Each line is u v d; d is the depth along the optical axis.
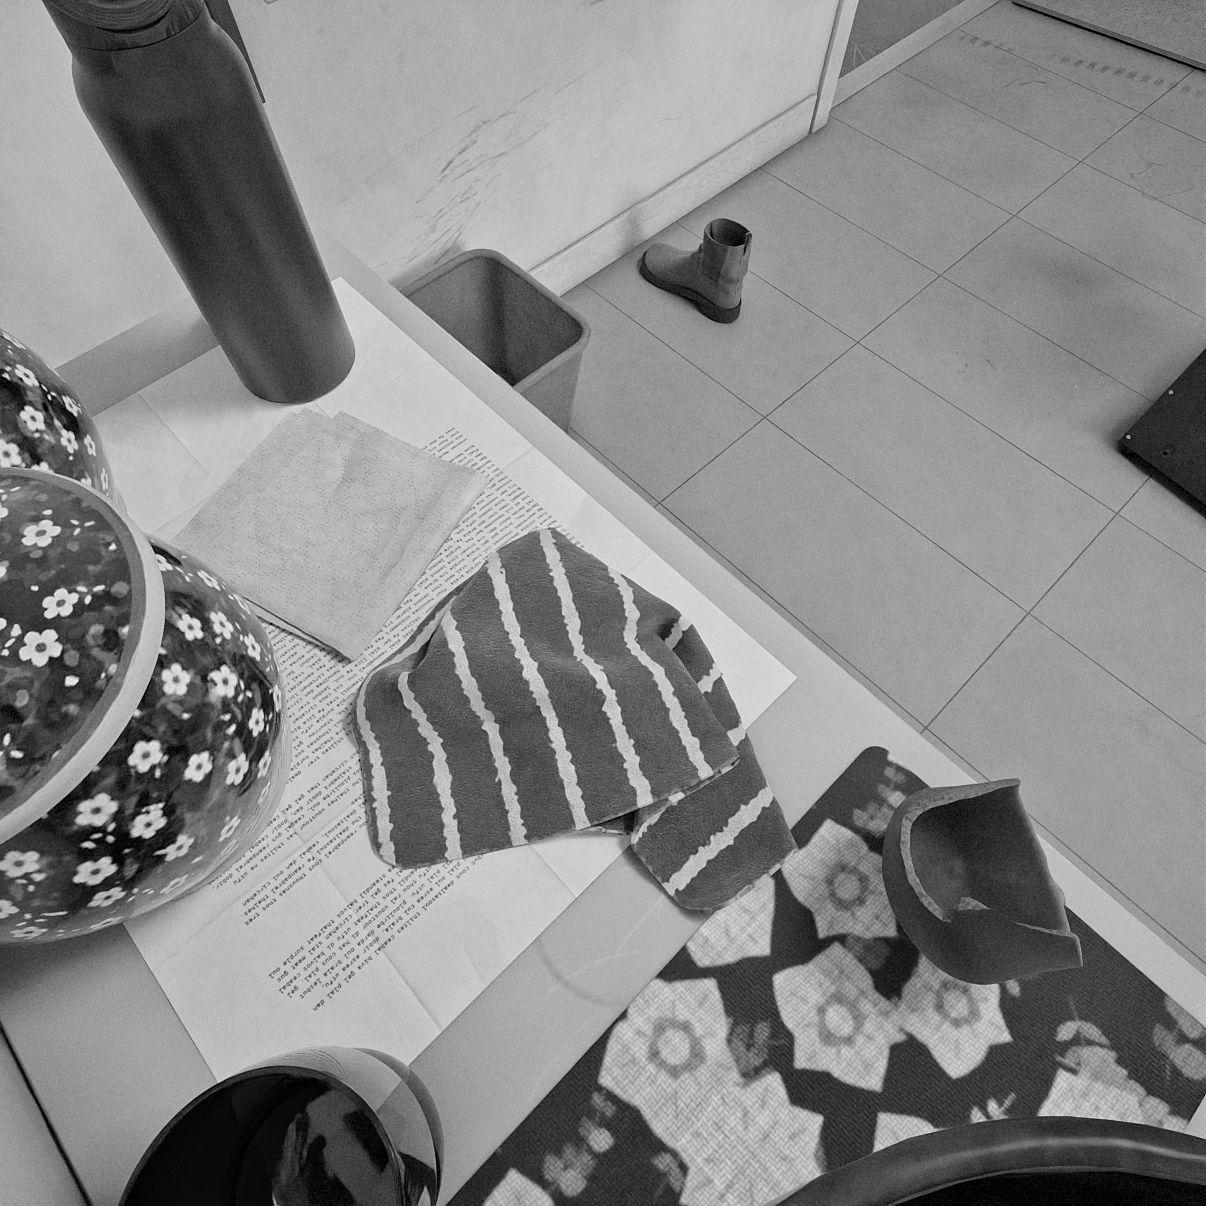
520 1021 0.323
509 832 0.355
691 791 0.356
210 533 0.434
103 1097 0.311
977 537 1.375
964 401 1.524
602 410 1.516
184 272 0.399
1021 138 1.929
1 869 0.234
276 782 0.339
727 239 1.546
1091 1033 0.319
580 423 1.501
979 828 0.337
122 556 0.252
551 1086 0.312
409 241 1.305
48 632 0.235
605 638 0.382
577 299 1.663
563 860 0.352
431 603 0.415
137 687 0.236
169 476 0.456
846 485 1.429
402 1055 0.316
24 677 0.228
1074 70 2.070
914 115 1.976
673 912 0.343
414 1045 0.318
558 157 1.416
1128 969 0.330
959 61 2.093
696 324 1.627
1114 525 1.386
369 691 0.370
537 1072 0.314
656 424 1.499
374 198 1.204
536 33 1.212
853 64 2.087
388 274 1.320
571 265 1.625
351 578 0.417
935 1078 0.311
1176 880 1.102
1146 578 1.334
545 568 0.391
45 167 0.880
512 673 0.357
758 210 1.801
